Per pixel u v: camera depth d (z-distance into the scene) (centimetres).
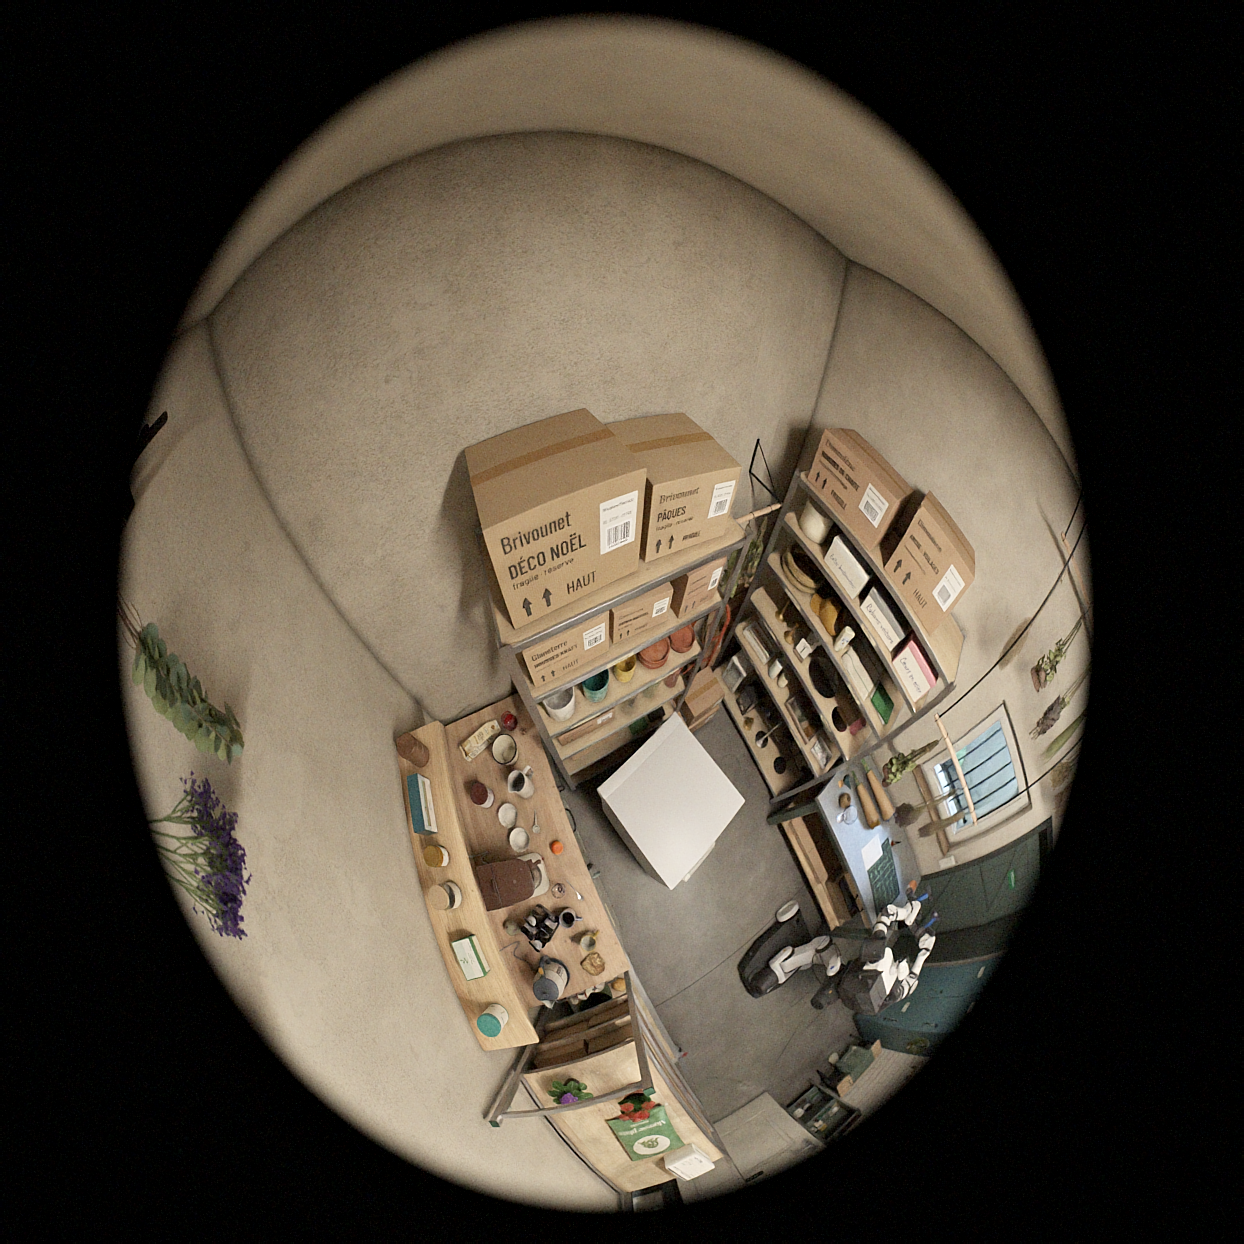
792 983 127.1
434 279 45.6
